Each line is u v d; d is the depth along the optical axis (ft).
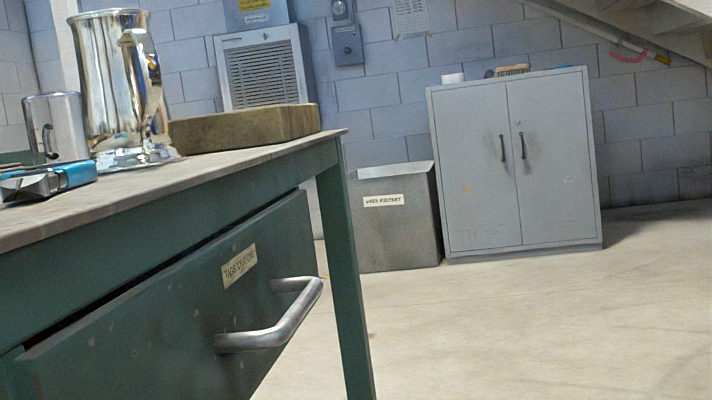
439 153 11.010
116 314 0.954
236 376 1.380
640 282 8.969
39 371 0.775
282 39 13.688
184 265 1.199
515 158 10.856
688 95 13.652
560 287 9.234
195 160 1.869
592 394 5.994
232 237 1.450
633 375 6.256
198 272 1.252
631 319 7.677
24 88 14.995
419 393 6.507
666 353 6.635
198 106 15.082
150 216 1.140
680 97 13.679
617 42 13.480
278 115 2.213
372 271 11.462
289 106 2.369
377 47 14.359
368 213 11.325
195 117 2.244
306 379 7.233
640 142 13.919
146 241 1.116
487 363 7.000
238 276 1.454
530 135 10.772
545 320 8.032
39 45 15.388
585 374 6.419
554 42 13.859
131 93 1.837
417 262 11.307
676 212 12.924
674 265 9.519
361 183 11.269
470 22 14.029
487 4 13.932
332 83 14.601
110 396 0.914
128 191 1.081
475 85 10.883
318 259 13.114
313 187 14.990
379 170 13.104
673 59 13.592
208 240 2.183
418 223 11.206
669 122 13.776
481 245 11.133
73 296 0.897
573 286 9.198
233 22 14.072
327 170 2.910
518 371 6.698
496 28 13.975
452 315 8.683
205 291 1.274
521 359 6.982
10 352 0.771
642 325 7.450
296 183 2.140
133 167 1.826
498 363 6.961
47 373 0.789
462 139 10.927
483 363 7.014
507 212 10.998
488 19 13.971
